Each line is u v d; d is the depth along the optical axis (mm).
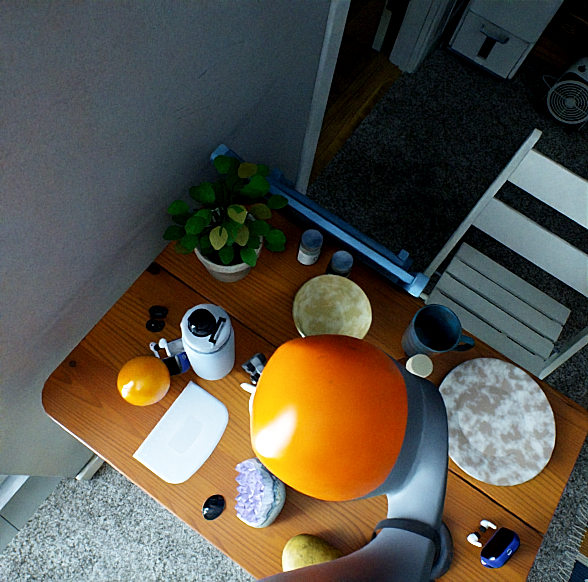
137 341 845
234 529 756
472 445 827
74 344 869
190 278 895
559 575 1457
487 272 1285
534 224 1107
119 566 1360
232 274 840
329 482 346
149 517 1410
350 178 1891
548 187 1055
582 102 1950
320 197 1848
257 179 706
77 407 798
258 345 862
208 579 1369
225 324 657
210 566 1381
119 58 550
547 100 2041
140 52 574
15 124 480
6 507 1386
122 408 804
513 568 772
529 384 864
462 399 854
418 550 336
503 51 2021
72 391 806
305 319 869
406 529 351
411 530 349
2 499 1389
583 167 2018
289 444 335
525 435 841
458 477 814
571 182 1030
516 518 799
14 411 823
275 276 912
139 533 1393
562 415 868
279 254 929
